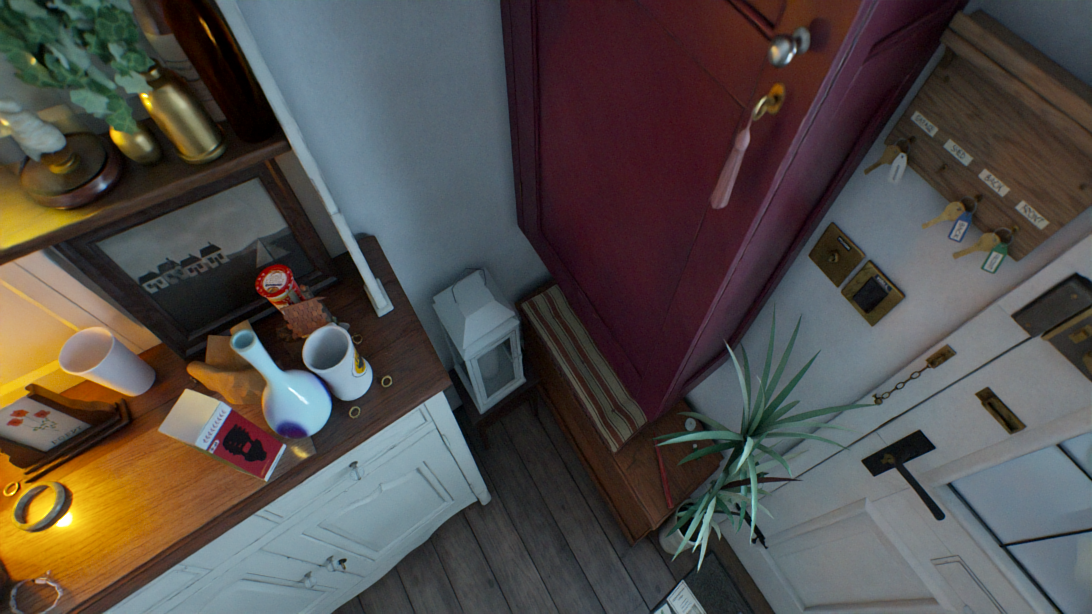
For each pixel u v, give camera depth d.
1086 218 0.546
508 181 1.274
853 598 1.296
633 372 1.148
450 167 1.115
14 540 0.739
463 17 0.892
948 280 0.707
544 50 0.869
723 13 0.503
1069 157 0.525
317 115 0.842
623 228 0.903
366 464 0.986
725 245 0.660
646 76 0.663
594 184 0.926
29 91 0.577
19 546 0.736
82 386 0.854
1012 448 0.728
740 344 1.217
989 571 0.869
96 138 0.613
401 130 0.968
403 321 0.981
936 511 0.849
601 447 1.511
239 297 0.900
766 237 0.720
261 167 0.786
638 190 0.804
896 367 0.849
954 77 0.583
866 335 0.874
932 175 0.651
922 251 0.721
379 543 1.370
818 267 0.901
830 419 1.052
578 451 1.876
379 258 1.043
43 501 0.766
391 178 1.030
